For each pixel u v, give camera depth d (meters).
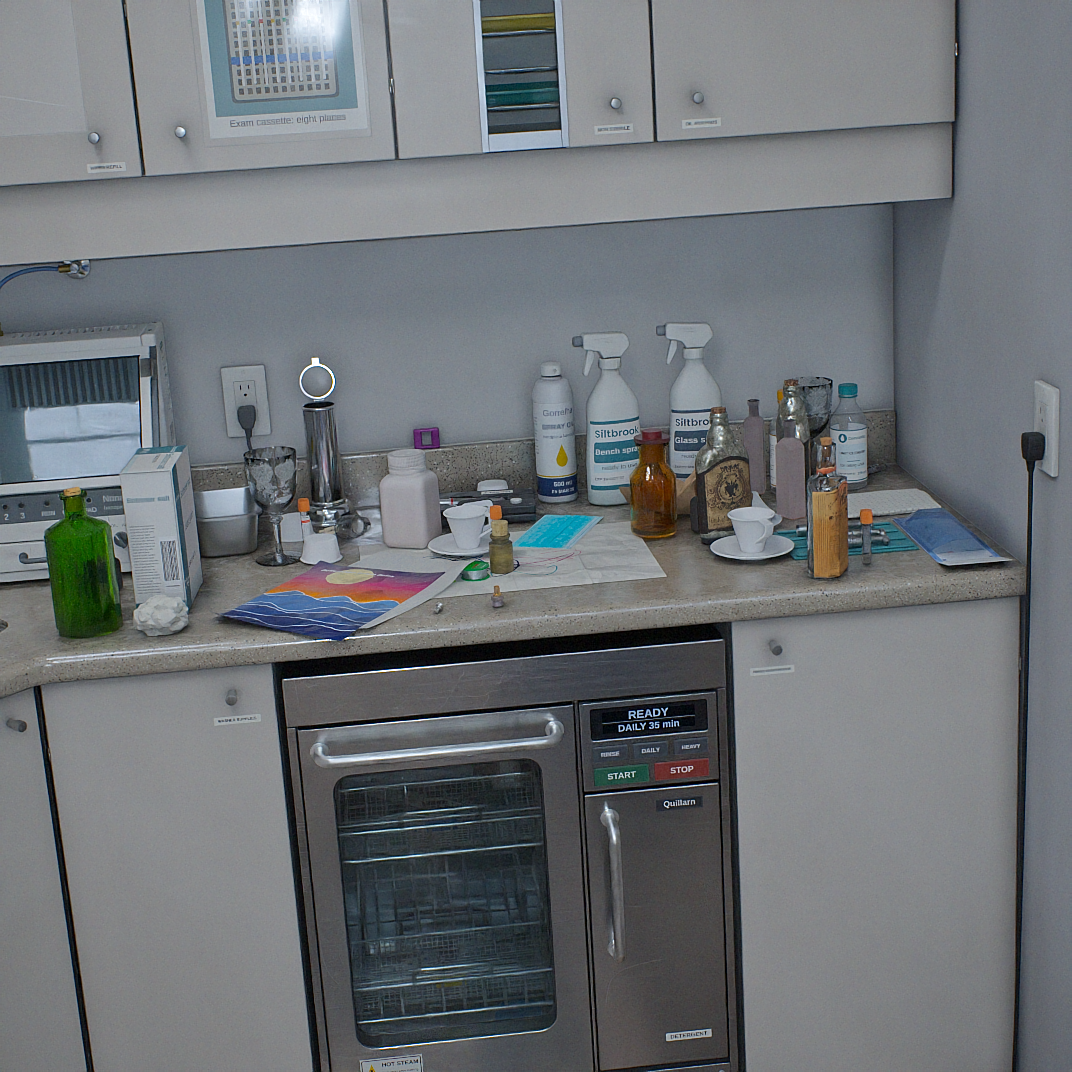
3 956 2.469
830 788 2.613
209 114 2.559
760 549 2.665
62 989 2.553
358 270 2.974
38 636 2.510
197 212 2.614
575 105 2.608
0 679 2.384
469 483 3.065
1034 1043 2.688
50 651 2.446
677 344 3.059
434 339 3.016
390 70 2.589
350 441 3.046
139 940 2.567
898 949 2.693
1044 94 2.341
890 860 2.653
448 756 2.481
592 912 2.618
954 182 2.716
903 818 2.637
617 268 3.016
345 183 2.624
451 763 2.536
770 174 2.682
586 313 3.030
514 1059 2.667
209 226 2.621
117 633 2.502
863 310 3.076
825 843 2.635
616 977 2.649
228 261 2.949
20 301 2.932
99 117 2.547
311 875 2.591
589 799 2.571
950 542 2.675
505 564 2.652
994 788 2.640
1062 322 2.345
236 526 2.811
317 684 2.484
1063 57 2.270
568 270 3.008
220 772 2.514
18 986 2.494
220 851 2.544
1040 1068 2.671
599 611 2.490
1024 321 2.479
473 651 2.537
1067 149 2.282
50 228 2.599
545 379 2.976
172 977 2.587
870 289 3.068
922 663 2.577
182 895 2.556
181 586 2.551
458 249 2.981
